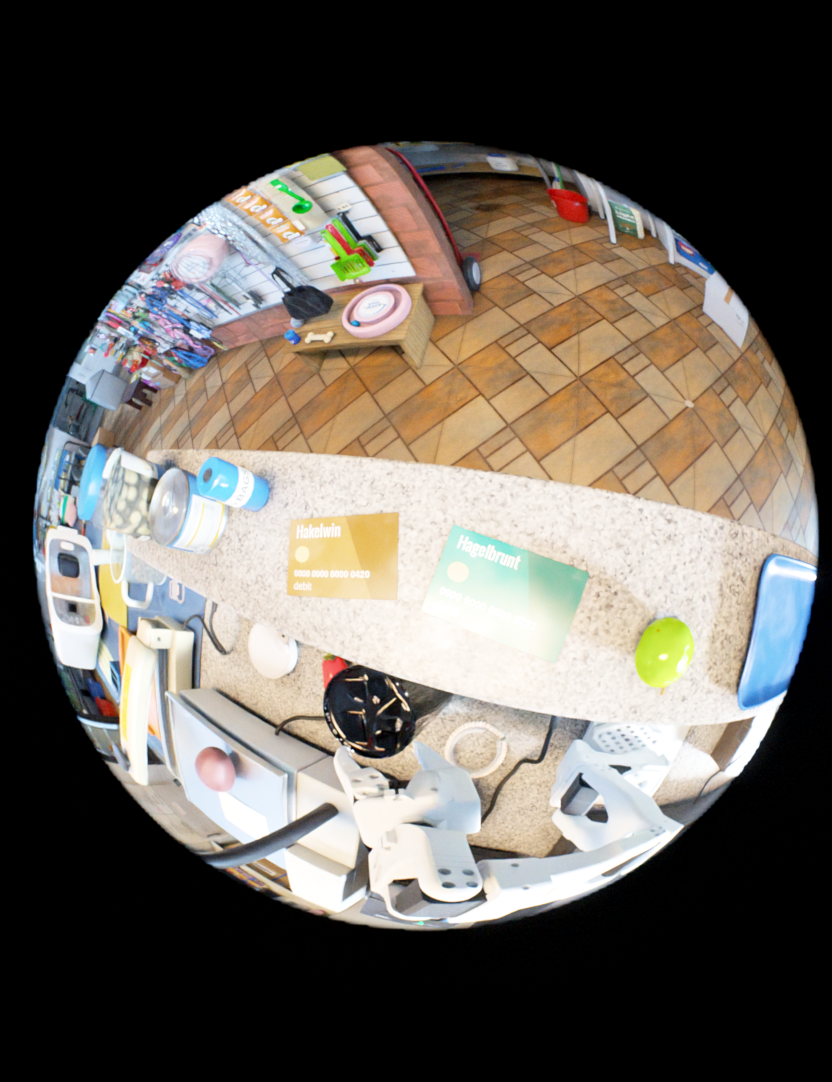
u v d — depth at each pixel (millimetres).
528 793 348
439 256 1148
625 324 1287
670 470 1164
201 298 1367
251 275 1241
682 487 1139
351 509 258
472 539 228
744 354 1024
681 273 1179
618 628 193
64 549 612
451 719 395
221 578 290
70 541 659
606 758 276
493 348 1463
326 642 248
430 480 243
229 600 283
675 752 285
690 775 272
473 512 231
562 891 86
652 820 131
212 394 2046
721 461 1083
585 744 307
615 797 179
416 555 238
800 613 122
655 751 297
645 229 1229
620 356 1281
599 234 1384
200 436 2000
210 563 298
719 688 158
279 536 275
